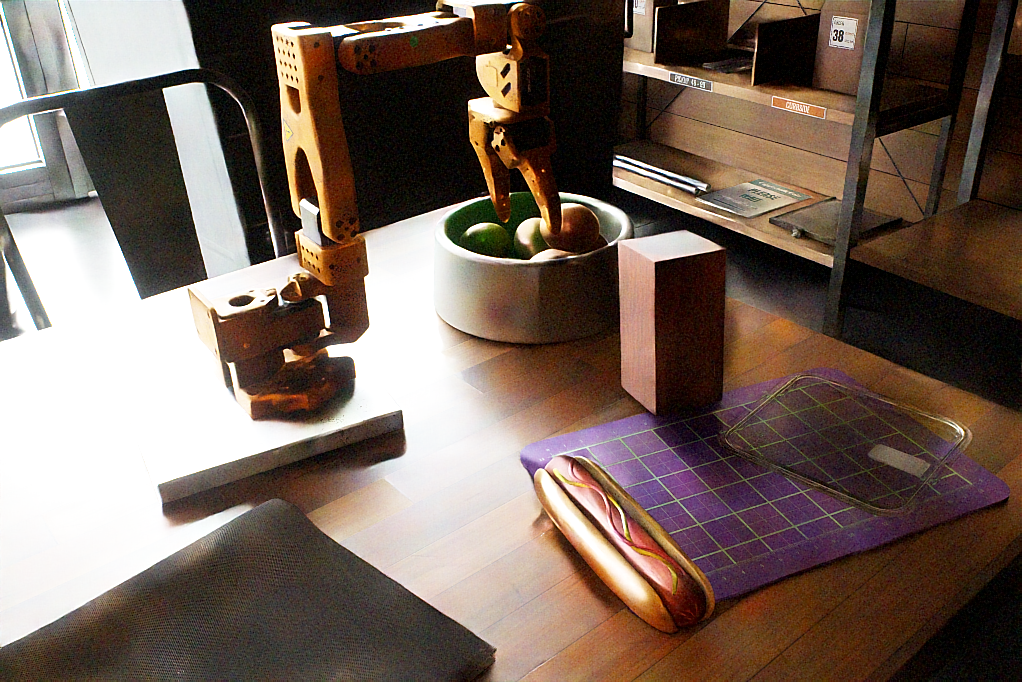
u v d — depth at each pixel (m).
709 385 0.673
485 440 0.657
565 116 1.992
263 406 0.656
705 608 0.478
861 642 0.486
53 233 3.106
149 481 0.626
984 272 2.046
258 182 1.536
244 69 1.461
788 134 2.919
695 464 0.620
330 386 0.676
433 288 0.841
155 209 1.242
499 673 0.475
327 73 0.609
